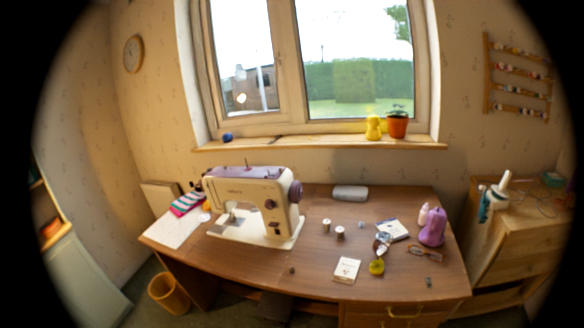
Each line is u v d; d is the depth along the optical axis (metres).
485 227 0.621
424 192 0.828
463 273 0.429
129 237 1.364
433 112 0.810
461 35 0.547
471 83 0.625
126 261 1.284
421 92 0.831
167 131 1.186
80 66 0.776
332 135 1.016
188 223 0.822
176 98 1.049
